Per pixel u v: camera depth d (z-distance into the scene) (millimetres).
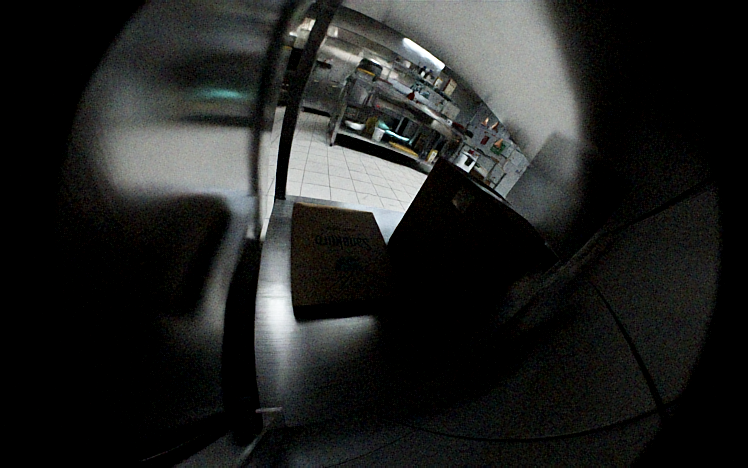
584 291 227
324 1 136
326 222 462
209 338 113
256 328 236
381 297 369
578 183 417
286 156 417
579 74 82
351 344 307
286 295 316
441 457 65
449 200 382
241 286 265
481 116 4285
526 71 177
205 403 58
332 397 212
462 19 136
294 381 205
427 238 439
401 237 546
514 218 285
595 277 225
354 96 2003
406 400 271
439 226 405
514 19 78
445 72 3447
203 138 91
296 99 312
